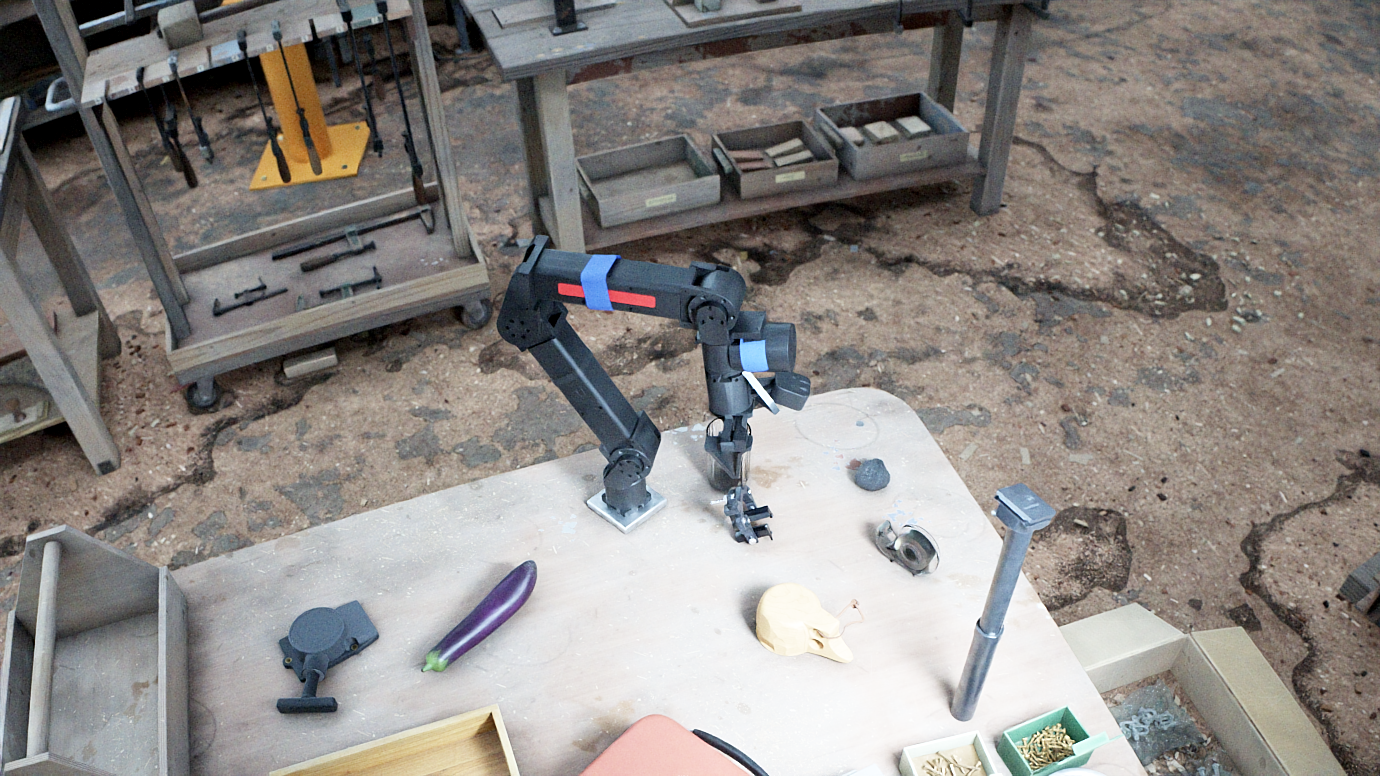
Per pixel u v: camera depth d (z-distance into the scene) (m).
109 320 3.157
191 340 2.943
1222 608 2.390
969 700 1.375
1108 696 1.612
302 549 1.677
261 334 2.862
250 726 1.515
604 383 1.465
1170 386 2.776
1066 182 3.309
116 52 2.336
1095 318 2.939
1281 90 3.642
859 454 1.676
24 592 1.527
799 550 1.586
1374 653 2.270
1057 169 3.360
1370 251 3.070
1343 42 3.885
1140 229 3.160
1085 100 3.609
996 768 1.379
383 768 1.448
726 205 3.024
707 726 1.448
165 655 1.486
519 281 1.297
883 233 3.206
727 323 1.287
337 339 3.151
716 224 3.260
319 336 2.924
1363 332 2.861
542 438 2.840
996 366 2.855
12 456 3.025
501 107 3.825
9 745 1.457
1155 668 1.611
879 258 3.139
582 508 1.665
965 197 3.264
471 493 1.703
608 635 1.537
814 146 3.089
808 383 1.384
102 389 3.133
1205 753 1.547
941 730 1.414
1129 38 3.886
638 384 2.918
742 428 1.398
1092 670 1.547
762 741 1.429
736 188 3.045
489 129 3.740
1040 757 1.375
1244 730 1.488
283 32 2.257
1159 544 2.499
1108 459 2.651
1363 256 3.056
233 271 3.105
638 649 1.521
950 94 3.165
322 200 3.590
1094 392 2.780
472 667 1.531
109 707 1.546
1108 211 3.216
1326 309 2.921
